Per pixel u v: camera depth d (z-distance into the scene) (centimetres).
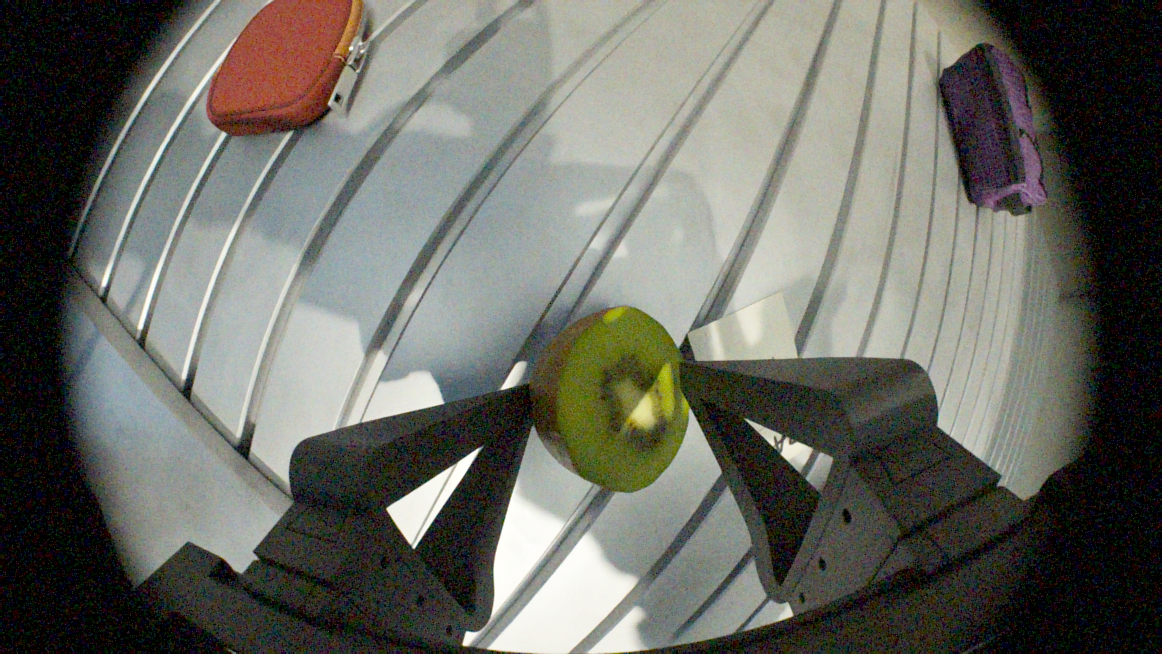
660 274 13.4
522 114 12.3
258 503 9.6
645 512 13.8
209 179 9.7
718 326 13.8
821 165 14.7
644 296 13.4
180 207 9.4
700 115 13.5
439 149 11.9
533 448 13.0
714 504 14.6
